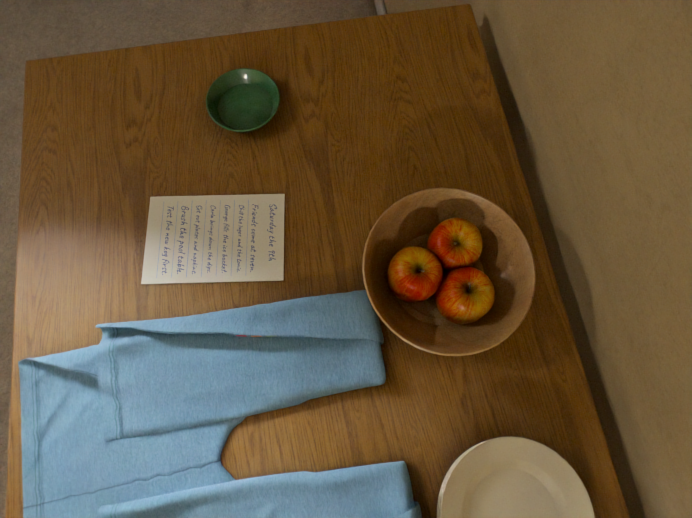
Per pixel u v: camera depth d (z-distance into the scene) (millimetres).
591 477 557
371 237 567
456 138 693
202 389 573
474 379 590
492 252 612
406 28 753
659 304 495
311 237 644
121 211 653
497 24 769
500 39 767
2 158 1503
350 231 648
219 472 551
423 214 619
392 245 617
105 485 546
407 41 745
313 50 738
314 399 581
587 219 602
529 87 697
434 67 731
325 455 562
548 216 702
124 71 723
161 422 564
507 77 764
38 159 676
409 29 752
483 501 533
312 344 590
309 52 737
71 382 580
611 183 542
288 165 677
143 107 704
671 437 509
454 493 526
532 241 646
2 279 1384
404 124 700
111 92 711
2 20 1667
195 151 682
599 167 560
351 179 671
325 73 725
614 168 533
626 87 492
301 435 568
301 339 591
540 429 573
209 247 636
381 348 600
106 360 574
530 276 558
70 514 536
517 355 599
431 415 576
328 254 637
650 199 483
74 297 616
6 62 1613
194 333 579
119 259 632
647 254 501
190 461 554
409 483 542
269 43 741
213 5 1697
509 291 586
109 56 731
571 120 602
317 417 574
